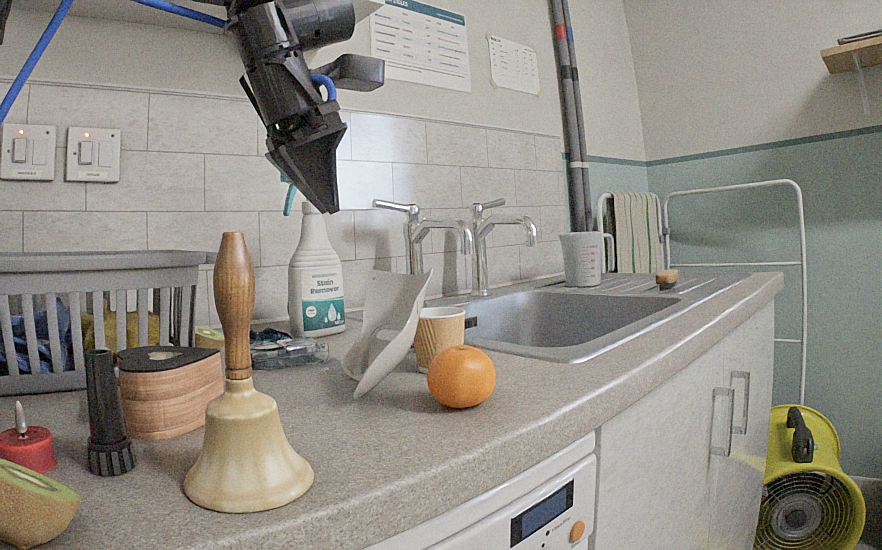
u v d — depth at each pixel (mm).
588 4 1681
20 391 377
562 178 1418
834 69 1173
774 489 890
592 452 438
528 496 358
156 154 763
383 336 701
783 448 980
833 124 1226
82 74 707
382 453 311
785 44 1348
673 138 1705
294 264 708
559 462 383
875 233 1108
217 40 856
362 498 253
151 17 755
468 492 298
